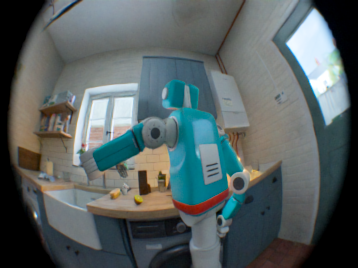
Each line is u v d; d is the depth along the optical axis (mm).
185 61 1172
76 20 594
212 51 1807
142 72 987
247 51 1066
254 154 1115
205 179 255
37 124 533
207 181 256
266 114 930
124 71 1322
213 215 256
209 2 940
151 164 1037
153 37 1439
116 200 491
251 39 937
